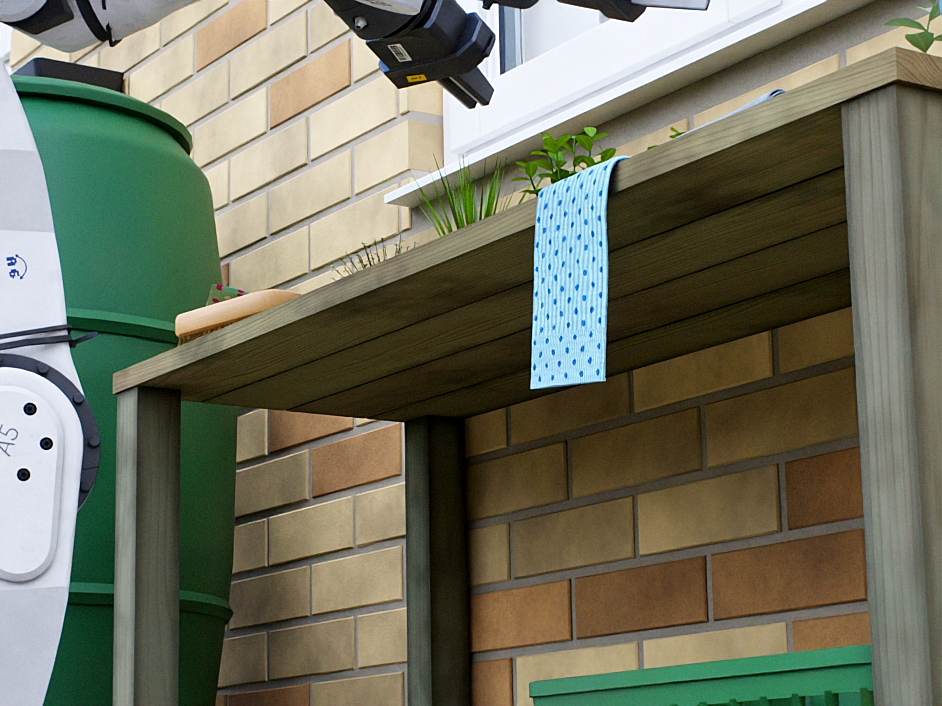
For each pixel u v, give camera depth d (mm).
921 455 1371
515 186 2530
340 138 2877
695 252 1831
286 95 3014
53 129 2669
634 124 2353
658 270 1888
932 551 1361
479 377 2321
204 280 2786
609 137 2388
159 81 3361
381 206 2771
